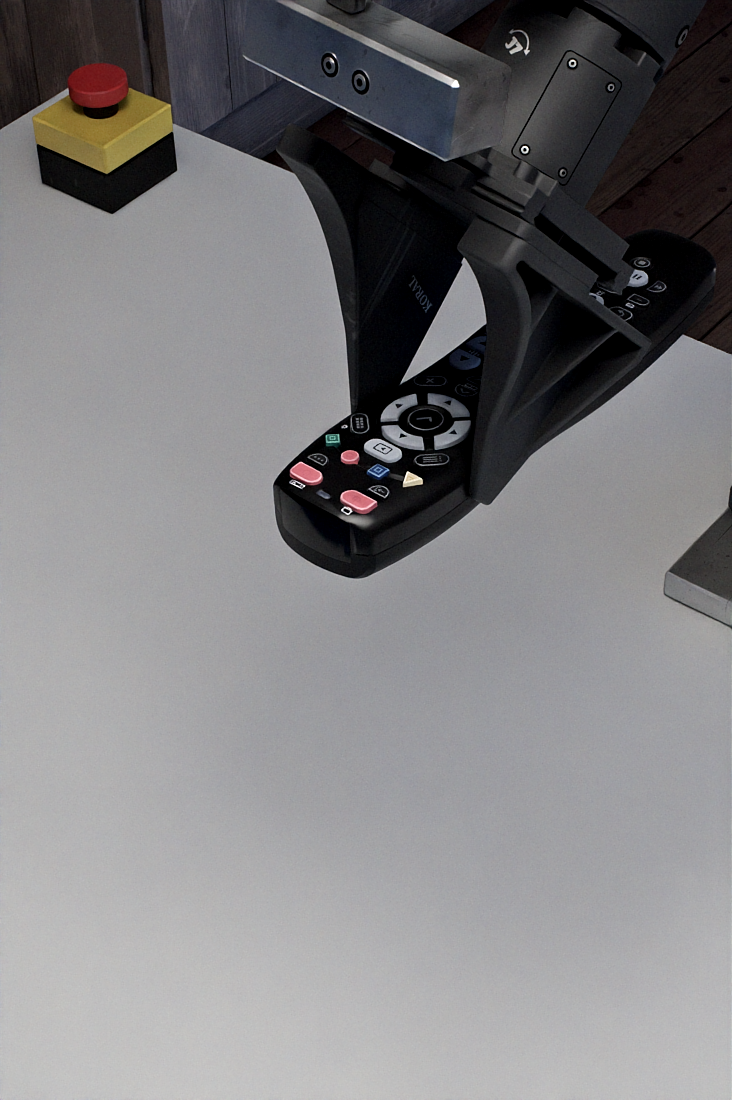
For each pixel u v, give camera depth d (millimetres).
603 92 678
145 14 2447
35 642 1130
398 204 726
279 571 1166
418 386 760
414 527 717
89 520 1201
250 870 1013
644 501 1201
